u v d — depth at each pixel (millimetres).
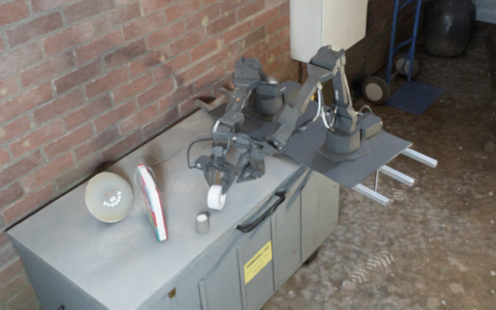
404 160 3172
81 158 2148
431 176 3038
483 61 4137
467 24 3989
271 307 2361
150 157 2179
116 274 1675
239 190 1977
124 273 1677
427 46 4197
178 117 2522
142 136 2377
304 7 2872
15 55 1787
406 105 3660
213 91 2657
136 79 2238
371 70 4032
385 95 3602
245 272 2039
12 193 1949
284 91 2394
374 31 3859
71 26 1920
